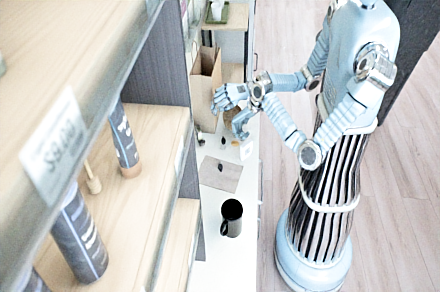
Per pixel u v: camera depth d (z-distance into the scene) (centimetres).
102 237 51.6
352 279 197.5
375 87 99.0
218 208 126.8
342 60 111.5
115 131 51.7
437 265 202.9
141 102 73.3
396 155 261.5
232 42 263.9
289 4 448.3
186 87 69.3
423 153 262.2
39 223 23.0
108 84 32.6
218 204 128.0
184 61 65.7
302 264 178.0
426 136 274.4
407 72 244.2
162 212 54.4
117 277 47.3
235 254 114.2
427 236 215.3
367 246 211.2
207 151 147.3
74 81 27.5
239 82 251.0
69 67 28.9
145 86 70.5
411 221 222.5
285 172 252.7
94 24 34.1
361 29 103.8
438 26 217.9
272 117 120.8
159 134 66.7
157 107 72.5
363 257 206.4
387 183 243.6
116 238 51.4
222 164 141.3
